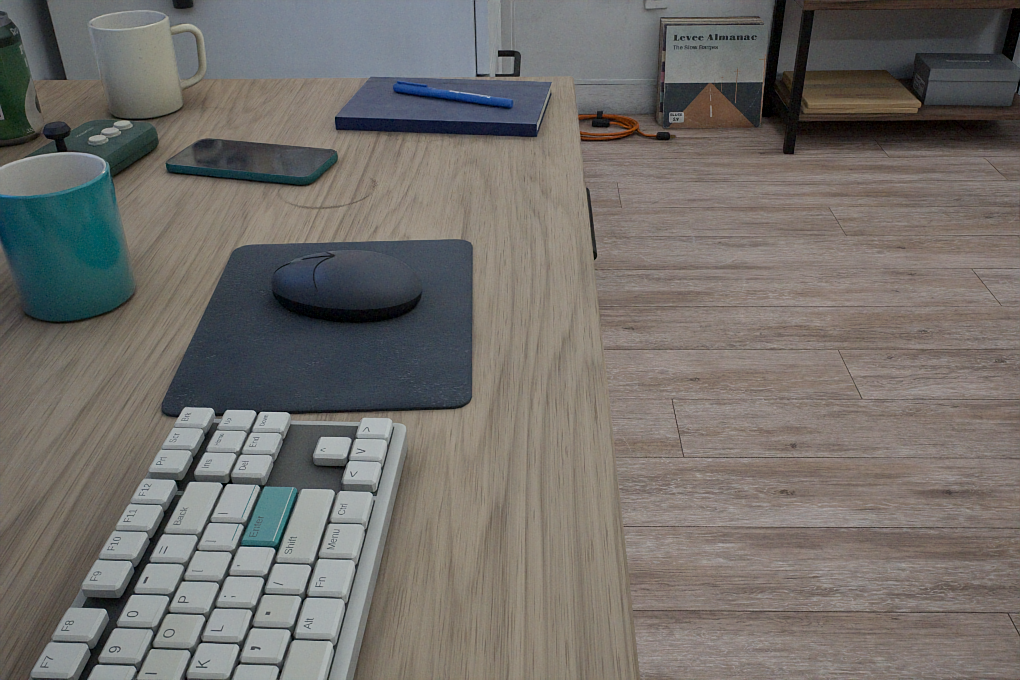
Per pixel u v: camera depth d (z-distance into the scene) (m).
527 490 0.529
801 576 1.477
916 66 3.017
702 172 2.828
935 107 2.923
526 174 0.906
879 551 1.519
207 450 0.516
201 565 0.444
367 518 0.478
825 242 2.433
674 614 1.417
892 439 1.757
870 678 1.317
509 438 0.568
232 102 1.097
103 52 1.014
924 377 1.923
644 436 1.775
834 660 1.343
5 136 0.975
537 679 0.423
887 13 3.090
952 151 2.939
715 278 2.281
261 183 0.897
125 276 0.703
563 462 0.549
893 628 1.389
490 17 1.314
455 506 0.519
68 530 0.507
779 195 2.681
